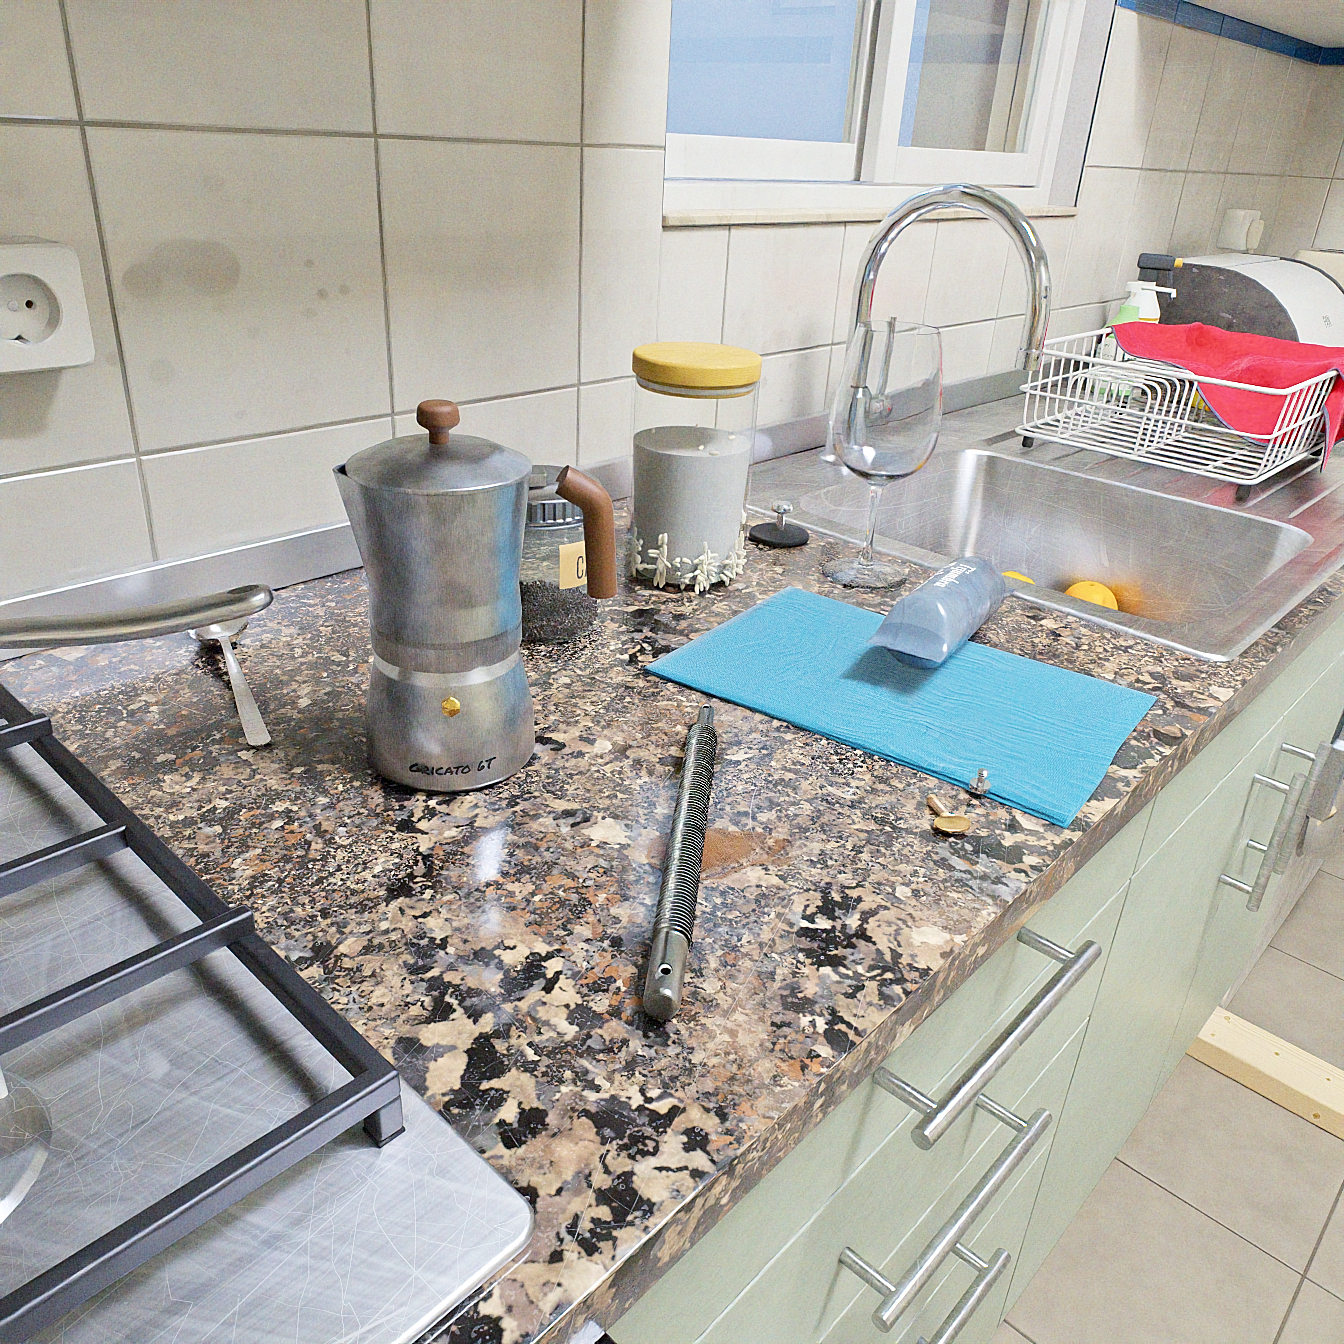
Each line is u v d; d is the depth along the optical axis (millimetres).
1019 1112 837
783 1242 544
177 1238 322
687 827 542
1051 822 594
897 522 1263
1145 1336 1257
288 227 757
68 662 703
